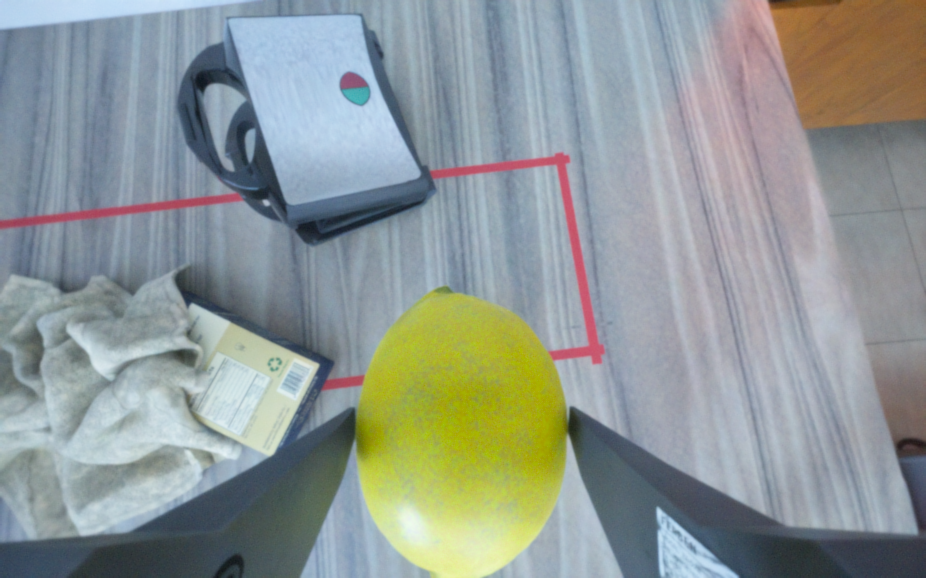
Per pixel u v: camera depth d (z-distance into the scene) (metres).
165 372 0.326
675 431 0.392
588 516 0.380
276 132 0.318
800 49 0.789
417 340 0.106
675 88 0.456
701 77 0.458
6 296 0.398
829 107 1.032
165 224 0.436
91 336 0.322
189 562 0.055
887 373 1.127
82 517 0.352
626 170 0.440
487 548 0.093
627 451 0.088
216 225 0.435
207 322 0.370
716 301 0.413
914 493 0.918
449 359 0.099
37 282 0.413
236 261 0.428
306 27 0.362
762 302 0.413
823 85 0.926
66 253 0.432
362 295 0.420
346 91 0.346
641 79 0.459
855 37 0.767
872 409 0.393
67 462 0.364
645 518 0.076
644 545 0.077
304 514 0.086
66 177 0.447
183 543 0.054
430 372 0.098
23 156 0.453
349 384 0.404
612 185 0.437
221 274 0.426
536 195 0.436
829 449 0.387
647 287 0.417
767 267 0.419
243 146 0.415
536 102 0.455
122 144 0.454
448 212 0.434
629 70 0.461
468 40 0.471
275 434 0.351
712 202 0.432
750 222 0.427
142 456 0.371
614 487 0.088
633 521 0.081
